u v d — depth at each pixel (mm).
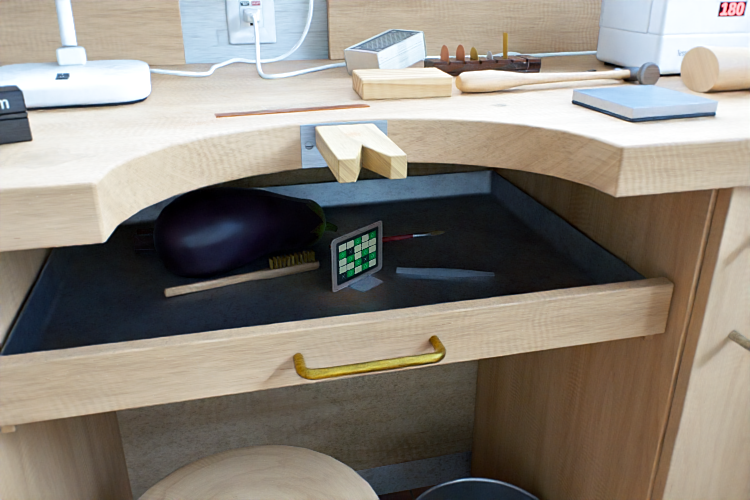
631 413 780
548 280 801
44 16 883
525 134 607
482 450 1287
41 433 696
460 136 630
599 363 839
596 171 566
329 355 608
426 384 1254
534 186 965
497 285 789
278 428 1211
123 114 641
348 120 623
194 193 774
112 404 574
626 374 783
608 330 678
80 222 452
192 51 982
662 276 700
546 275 814
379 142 558
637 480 782
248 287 783
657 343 719
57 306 740
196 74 838
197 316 719
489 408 1229
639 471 776
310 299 756
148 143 539
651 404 740
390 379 1229
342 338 604
